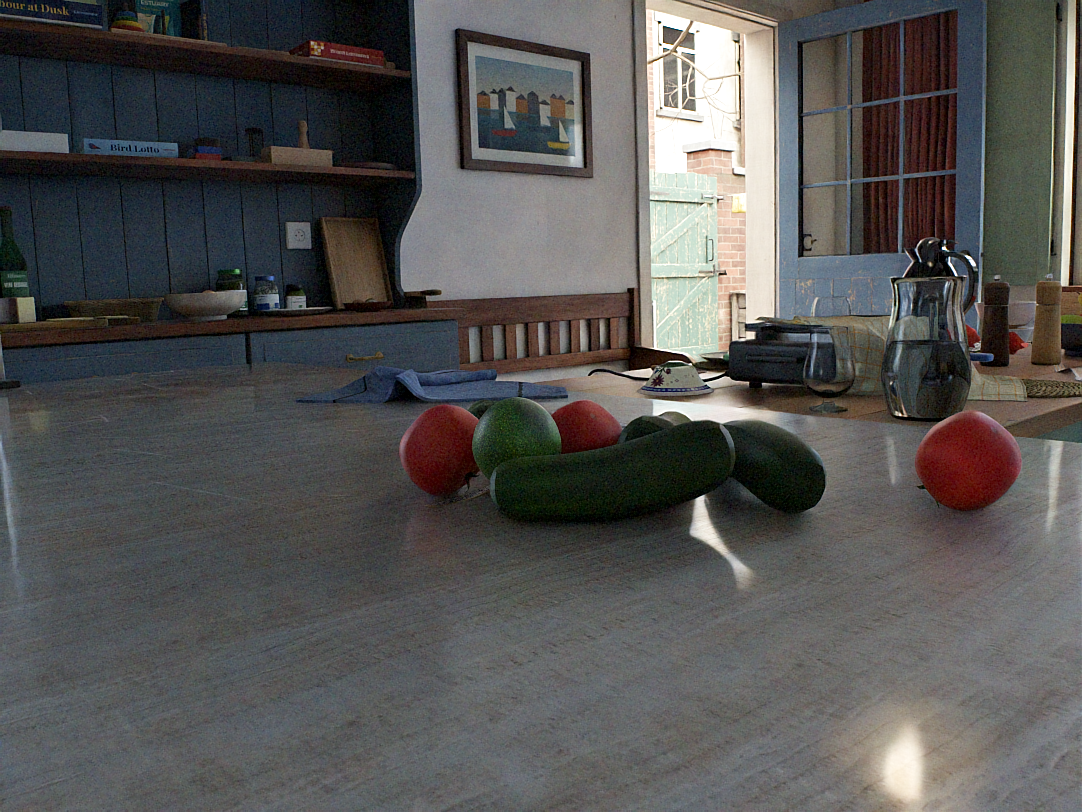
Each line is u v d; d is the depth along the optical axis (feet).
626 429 1.848
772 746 0.870
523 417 1.776
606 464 1.680
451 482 1.926
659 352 11.610
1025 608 1.198
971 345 6.909
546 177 10.890
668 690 1.002
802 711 0.939
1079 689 0.954
